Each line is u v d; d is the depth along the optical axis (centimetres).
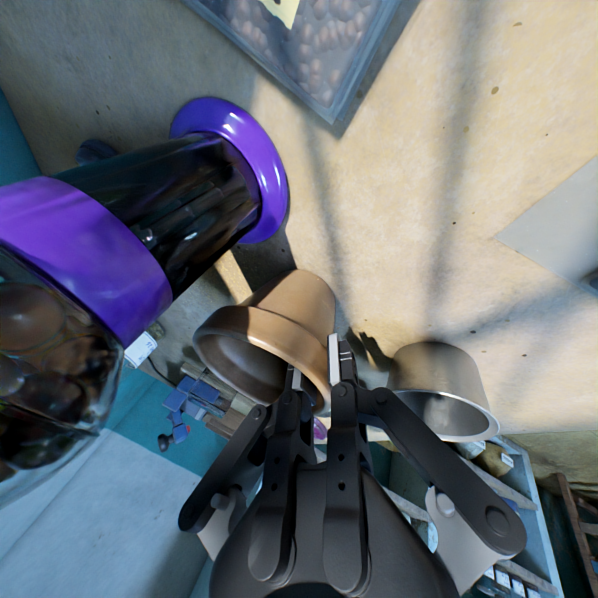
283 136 14.1
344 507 7.7
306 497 8.9
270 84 12.6
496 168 11.6
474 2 8.6
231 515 10.1
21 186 7.7
